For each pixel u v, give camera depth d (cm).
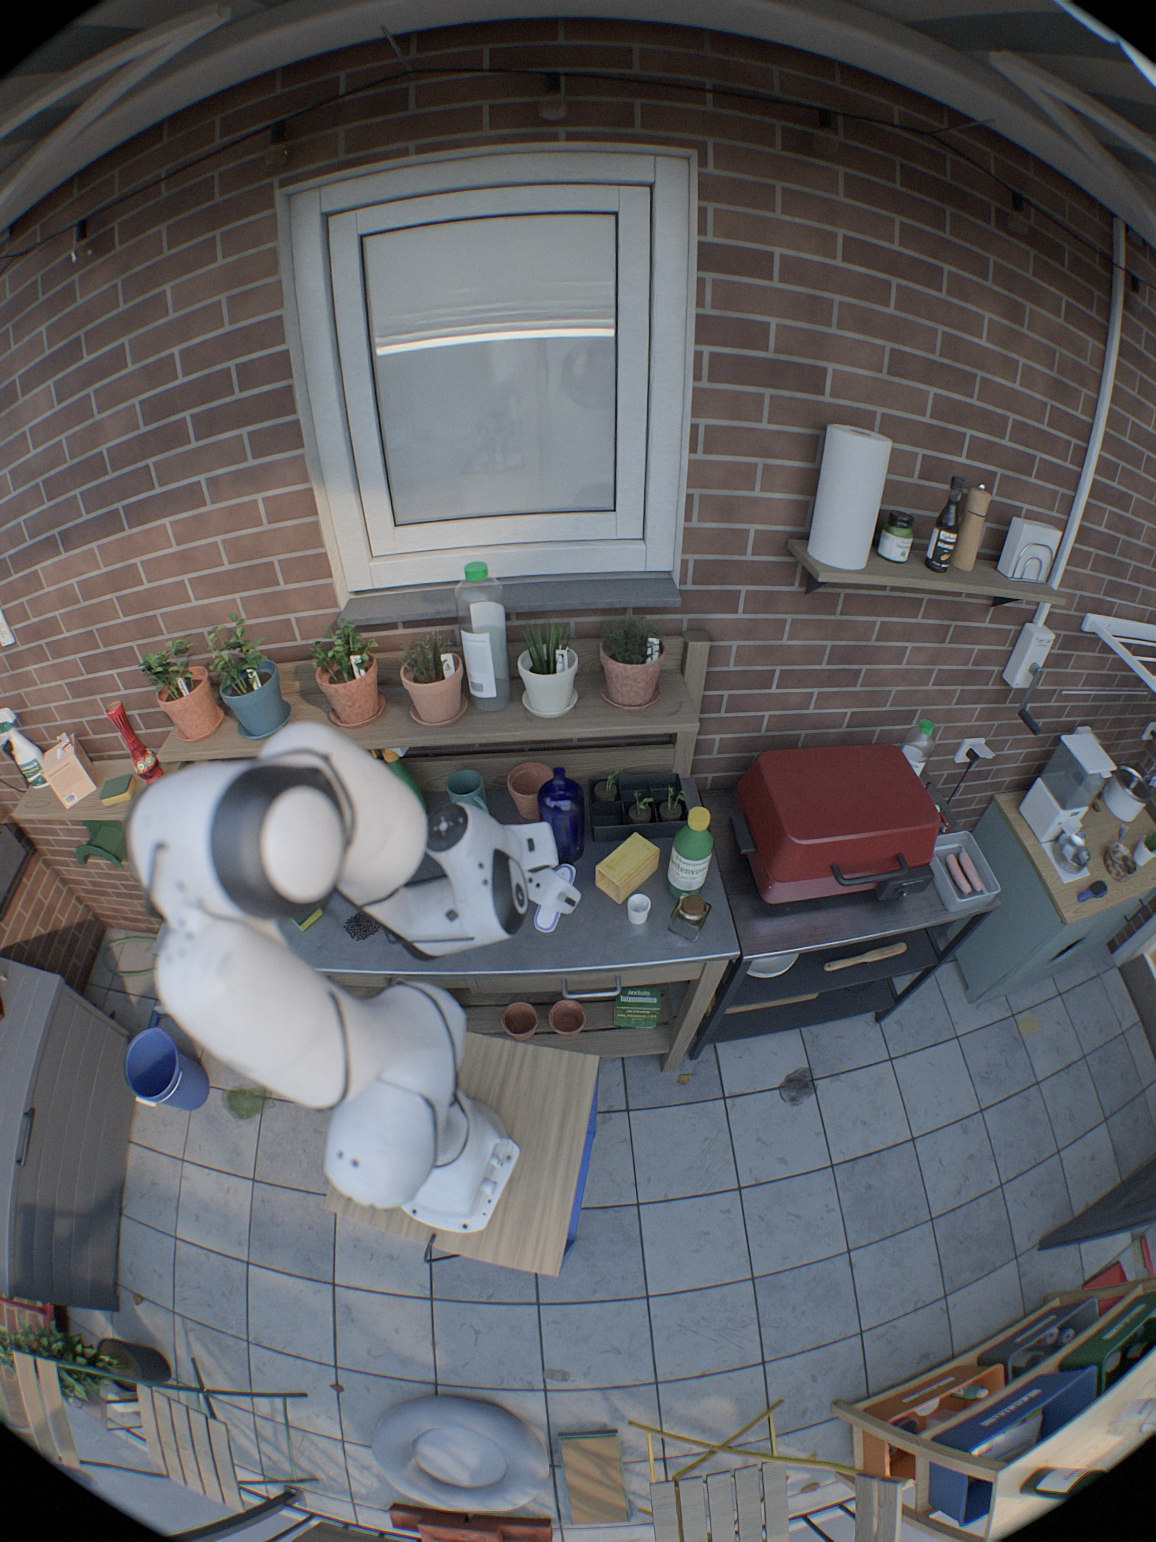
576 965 93.6
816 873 102.9
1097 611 104.7
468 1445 57.8
